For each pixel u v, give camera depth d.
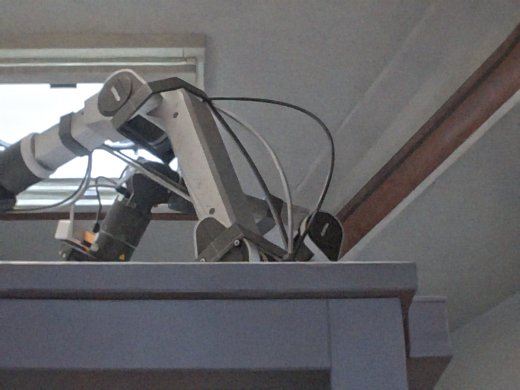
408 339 0.724
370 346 0.673
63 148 1.272
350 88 2.437
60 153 1.279
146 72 2.232
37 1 2.167
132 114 1.168
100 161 2.752
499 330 3.063
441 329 0.726
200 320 0.674
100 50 2.248
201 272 0.679
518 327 2.975
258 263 0.684
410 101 2.450
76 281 0.670
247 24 2.252
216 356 0.663
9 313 0.668
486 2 2.159
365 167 2.677
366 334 0.677
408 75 2.379
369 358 0.669
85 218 2.882
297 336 0.673
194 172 1.107
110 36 2.258
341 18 2.237
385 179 2.550
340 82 2.419
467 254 2.788
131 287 0.671
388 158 2.602
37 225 2.917
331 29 2.267
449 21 2.222
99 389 0.686
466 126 2.249
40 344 0.659
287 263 0.686
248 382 0.681
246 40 2.295
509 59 2.106
